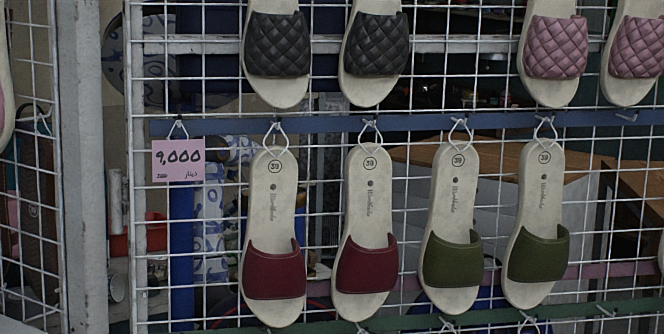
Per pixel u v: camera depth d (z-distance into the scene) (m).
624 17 1.393
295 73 1.267
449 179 1.394
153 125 1.307
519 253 1.426
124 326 2.385
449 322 1.493
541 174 1.429
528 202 1.431
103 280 1.357
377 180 1.367
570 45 1.336
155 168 1.315
